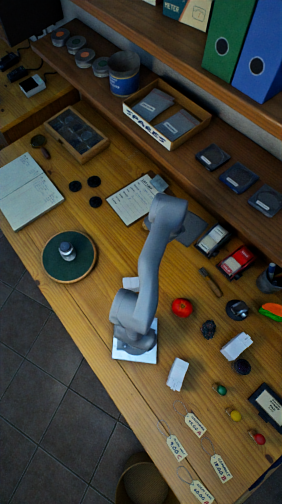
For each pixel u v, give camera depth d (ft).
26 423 5.223
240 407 2.804
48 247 3.693
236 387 2.876
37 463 4.951
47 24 3.871
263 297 3.195
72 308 3.415
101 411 5.151
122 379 3.035
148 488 4.612
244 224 2.230
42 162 4.412
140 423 2.853
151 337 2.702
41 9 3.697
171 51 1.700
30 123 4.831
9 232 3.965
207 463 2.659
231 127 2.635
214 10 1.353
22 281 6.381
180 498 2.581
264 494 4.421
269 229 2.188
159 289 3.378
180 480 2.633
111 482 4.716
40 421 5.208
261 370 2.910
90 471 4.812
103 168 4.215
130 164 4.183
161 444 2.762
